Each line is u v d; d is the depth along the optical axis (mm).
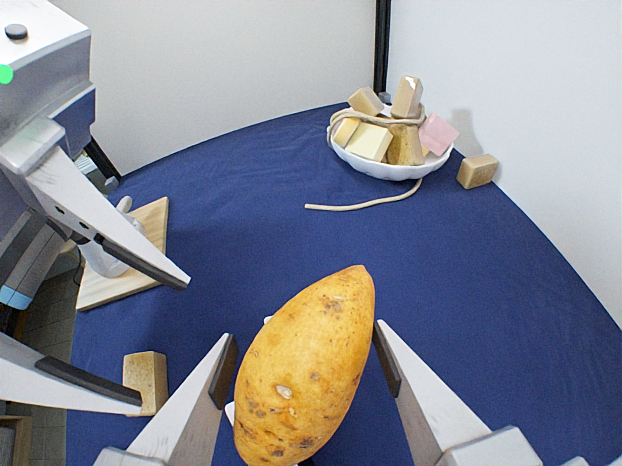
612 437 113
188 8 341
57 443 742
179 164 544
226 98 532
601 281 207
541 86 222
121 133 484
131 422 211
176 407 55
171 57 406
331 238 355
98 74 359
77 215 50
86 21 272
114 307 318
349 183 422
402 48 469
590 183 202
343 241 349
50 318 1278
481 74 314
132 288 323
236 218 403
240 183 459
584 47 144
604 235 196
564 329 208
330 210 388
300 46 484
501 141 336
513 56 241
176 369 256
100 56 335
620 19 97
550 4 153
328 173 446
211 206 430
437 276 295
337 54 524
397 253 325
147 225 406
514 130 301
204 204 436
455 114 419
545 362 193
